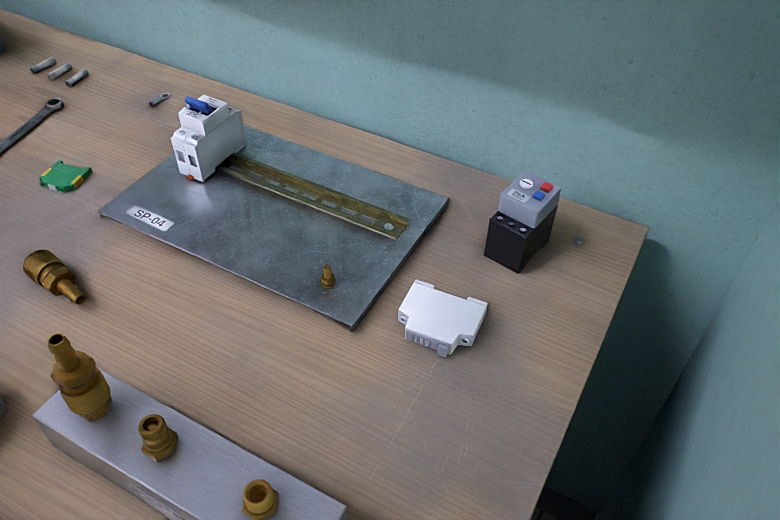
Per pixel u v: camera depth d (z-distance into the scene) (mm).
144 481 495
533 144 802
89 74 986
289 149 846
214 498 487
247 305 680
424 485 548
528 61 735
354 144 873
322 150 863
